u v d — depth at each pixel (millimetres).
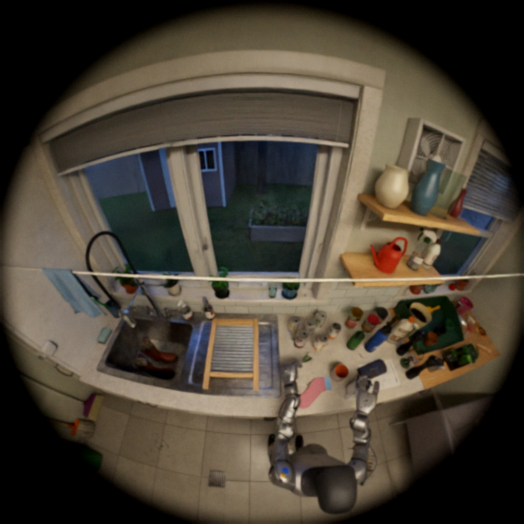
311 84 405
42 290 552
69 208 649
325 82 397
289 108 474
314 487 332
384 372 811
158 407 1296
